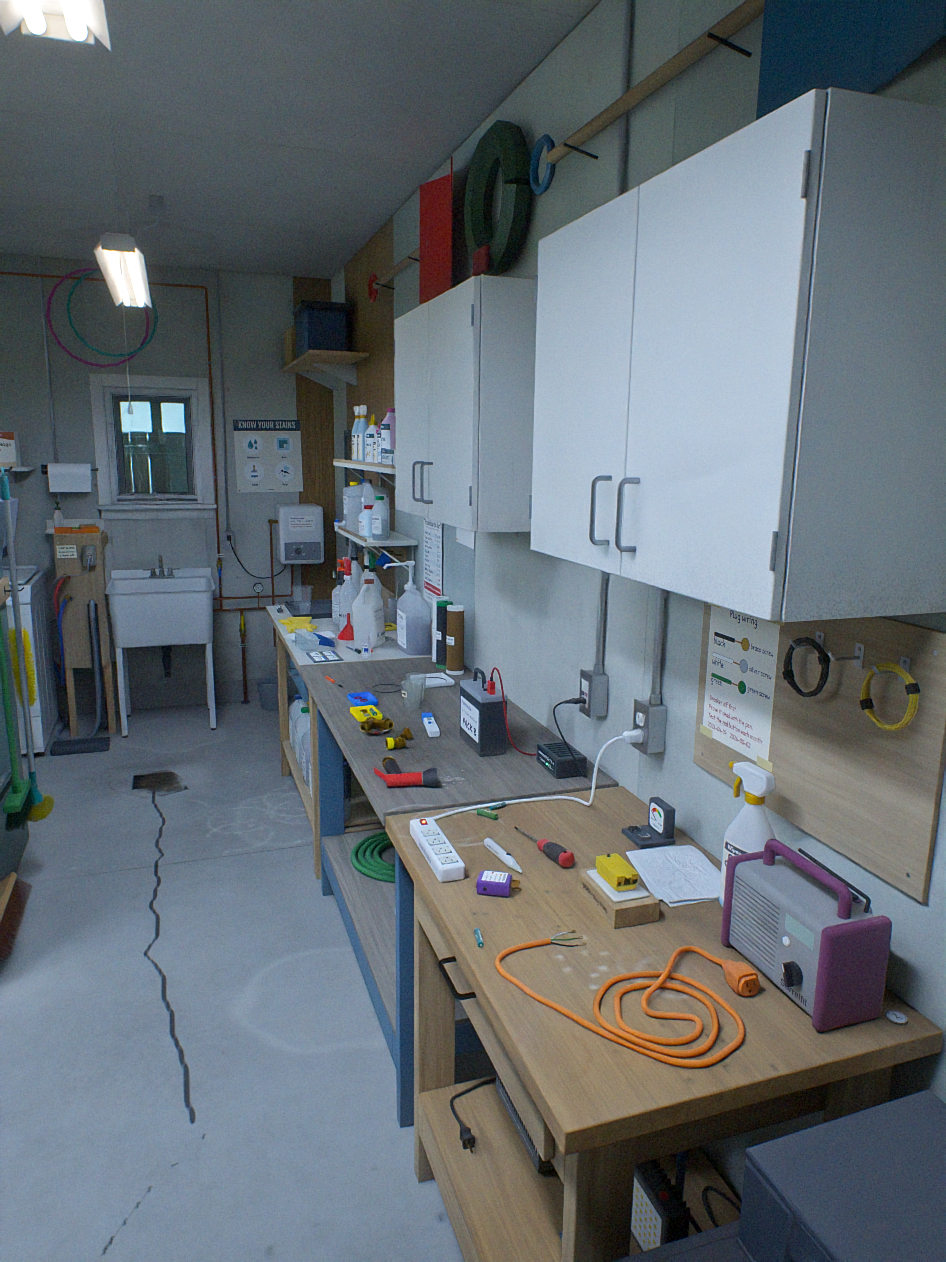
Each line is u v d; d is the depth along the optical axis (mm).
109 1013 2636
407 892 2081
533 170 2304
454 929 1483
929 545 1157
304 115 2772
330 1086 2350
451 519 2345
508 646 2844
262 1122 2221
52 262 4986
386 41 2255
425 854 1728
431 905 1592
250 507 5618
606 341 1464
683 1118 1107
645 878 1655
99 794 4268
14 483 5146
